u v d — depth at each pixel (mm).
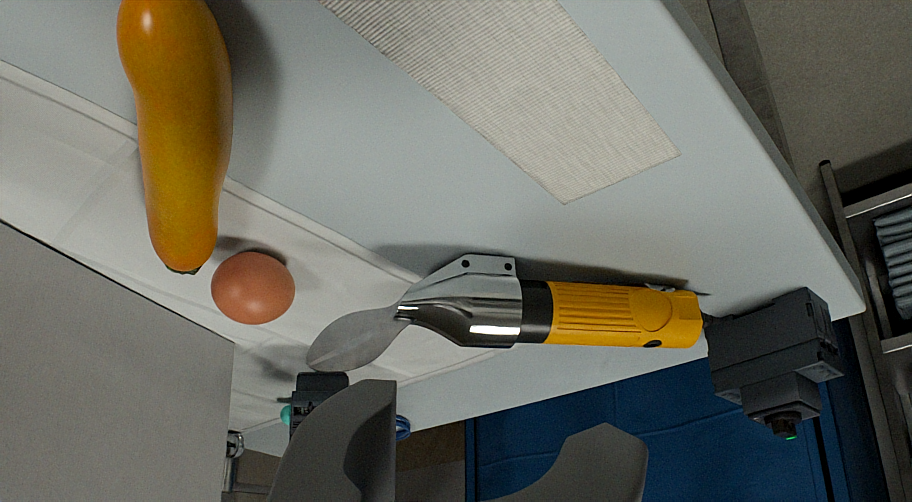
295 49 294
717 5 677
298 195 391
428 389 686
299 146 353
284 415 700
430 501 3016
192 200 320
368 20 280
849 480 1385
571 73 307
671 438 1664
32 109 321
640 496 187
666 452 1657
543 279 482
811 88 1558
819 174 1856
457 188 386
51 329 423
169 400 499
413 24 282
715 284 490
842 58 1469
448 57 299
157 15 232
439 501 2983
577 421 1848
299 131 342
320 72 307
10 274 405
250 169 369
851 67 1492
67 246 438
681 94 319
